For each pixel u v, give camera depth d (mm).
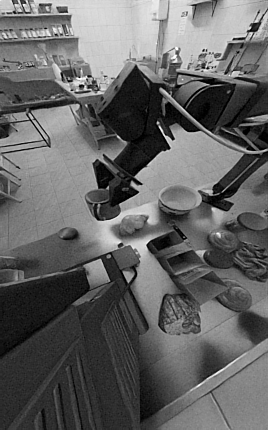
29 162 2167
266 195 581
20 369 67
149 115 153
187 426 186
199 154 2115
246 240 460
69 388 79
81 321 138
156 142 195
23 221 1447
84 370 96
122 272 398
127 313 293
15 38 2855
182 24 2410
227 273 399
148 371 279
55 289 118
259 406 178
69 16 2925
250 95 153
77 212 1493
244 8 1739
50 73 3291
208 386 217
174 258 430
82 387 87
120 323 213
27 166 2098
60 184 1800
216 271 404
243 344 255
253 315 315
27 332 79
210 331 319
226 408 189
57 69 2106
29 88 3696
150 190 1662
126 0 3004
